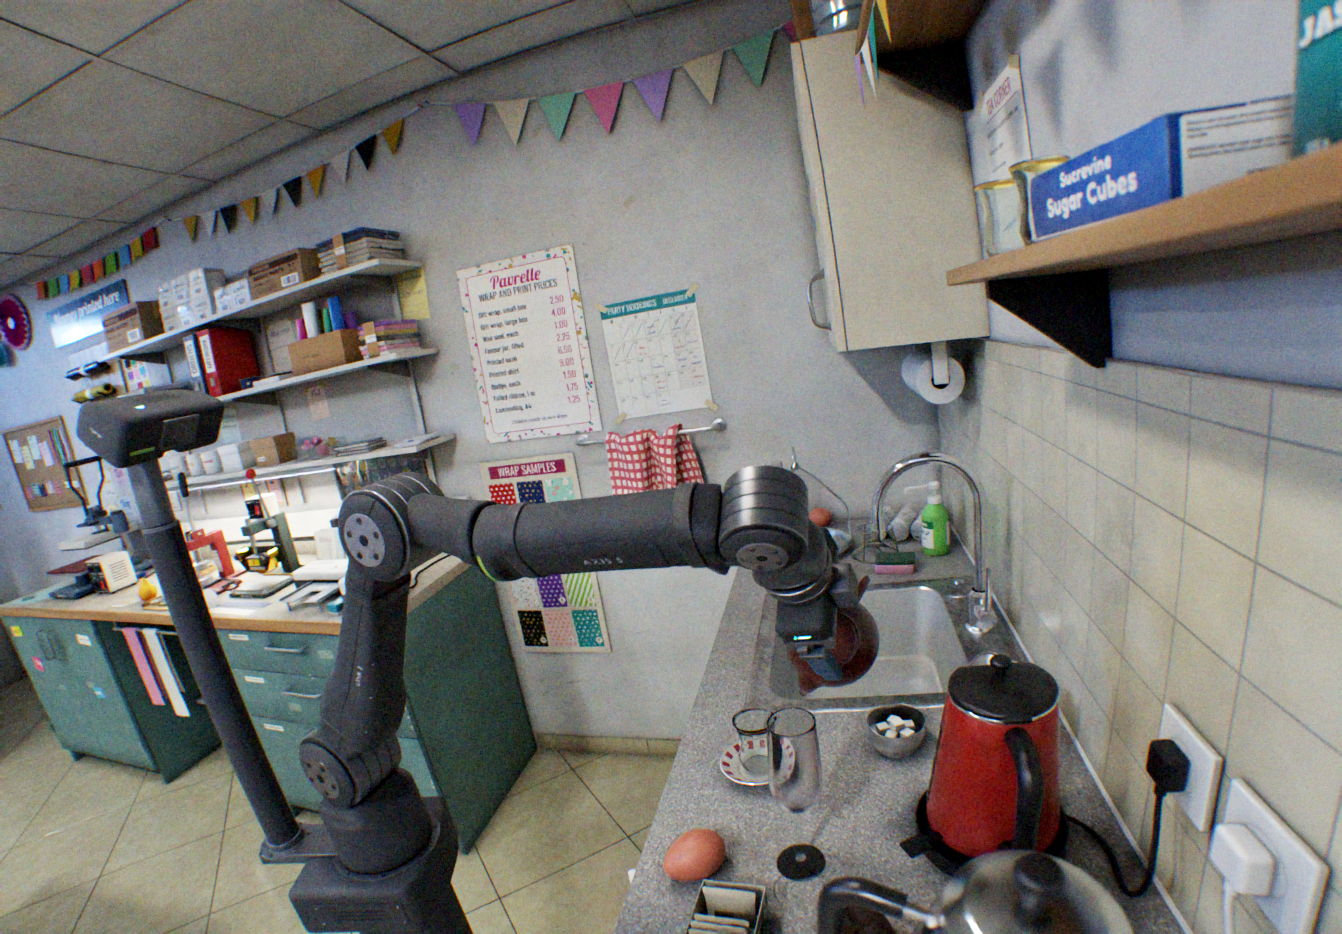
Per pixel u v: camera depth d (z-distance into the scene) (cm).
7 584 343.6
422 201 195.5
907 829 68.2
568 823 195.6
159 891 173.6
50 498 300.9
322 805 81.3
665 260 180.7
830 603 56.4
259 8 120.6
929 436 173.4
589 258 186.3
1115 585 62.8
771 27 155.0
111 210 210.6
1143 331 53.2
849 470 182.2
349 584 66.1
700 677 213.4
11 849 199.8
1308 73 19.3
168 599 73.8
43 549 318.3
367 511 60.4
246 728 80.5
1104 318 59.9
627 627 215.7
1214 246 31.5
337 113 185.9
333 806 79.6
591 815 198.2
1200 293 43.1
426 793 178.3
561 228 186.1
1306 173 16.5
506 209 189.0
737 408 186.5
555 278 190.3
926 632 132.5
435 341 207.2
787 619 55.6
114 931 159.3
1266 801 37.9
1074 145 60.8
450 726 188.2
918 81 94.9
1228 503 41.2
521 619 225.6
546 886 168.7
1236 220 19.7
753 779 82.7
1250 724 39.4
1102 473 64.8
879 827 69.6
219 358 209.2
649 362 189.8
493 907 162.1
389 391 217.2
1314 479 32.6
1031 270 44.3
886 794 74.9
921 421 173.0
